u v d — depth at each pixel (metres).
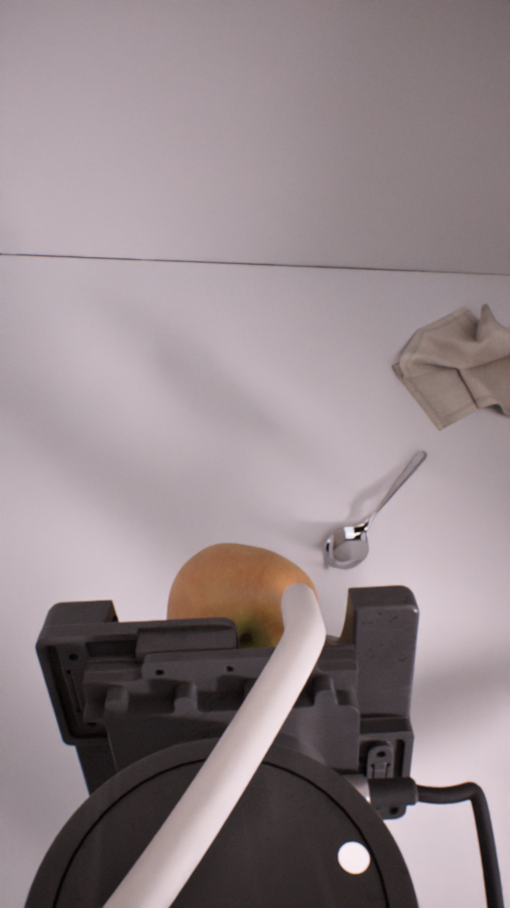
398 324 0.827
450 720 0.627
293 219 0.786
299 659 0.113
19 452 0.712
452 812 0.592
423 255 0.843
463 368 0.793
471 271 0.871
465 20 0.584
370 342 0.812
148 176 0.727
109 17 0.576
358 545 0.693
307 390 0.775
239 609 0.282
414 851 0.577
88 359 0.770
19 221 0.781
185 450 0.728
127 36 0.591
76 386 0.753
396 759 0.238
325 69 0.622
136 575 0.664
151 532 0.684
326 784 0.113
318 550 0.690
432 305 0.845
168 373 0.770
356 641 0.215
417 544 0.702
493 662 0.654
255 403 0.761
